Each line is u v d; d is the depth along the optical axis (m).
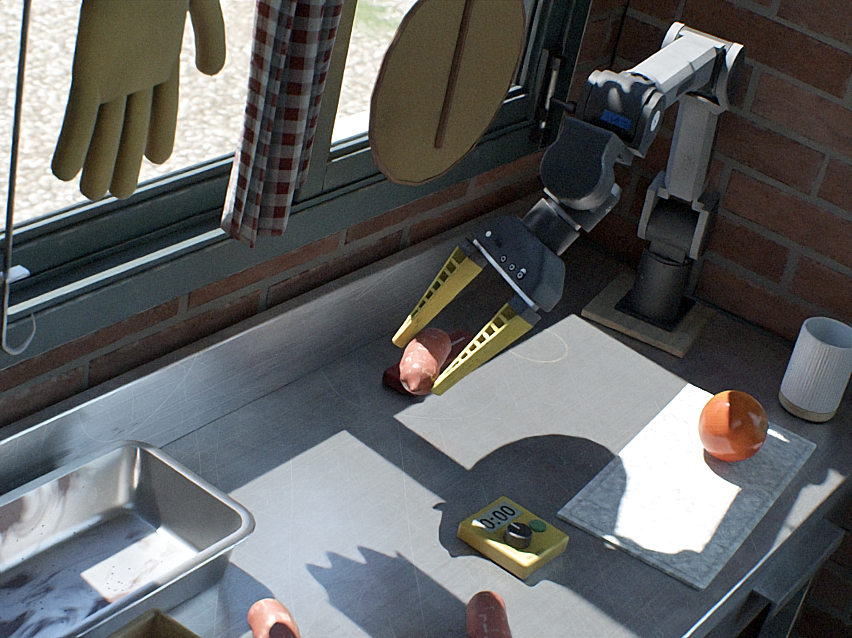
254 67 1.269
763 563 1.567
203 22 1.191
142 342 1.484
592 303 1.956
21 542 1.340
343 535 1.471
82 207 1.417
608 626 1.427
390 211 1.756
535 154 1.990
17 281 1.363
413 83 1.488
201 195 1.535
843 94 1.864
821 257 1.951
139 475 1.427
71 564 1.353
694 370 1.880
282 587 1.387
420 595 1.415
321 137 1.589
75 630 1.192
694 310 1.995
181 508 1.405
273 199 1.384
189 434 1.563
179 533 1.412
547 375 1.802
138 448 1.418
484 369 1.787
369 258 1.764
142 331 1.480
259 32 1.254
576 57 1.955
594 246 2.158
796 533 1.639
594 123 1.443
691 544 1.557
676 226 1.883
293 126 1.348
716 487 1.657
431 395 1.717
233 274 1.556
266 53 1.261
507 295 1.954
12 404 1.363
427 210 1.825
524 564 1.455
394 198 1.746
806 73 1.885
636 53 2.021
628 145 1.429
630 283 2.026
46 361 1.376
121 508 1.432
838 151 1.892
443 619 1.392
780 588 1.700
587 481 1.629
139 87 1.159
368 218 1.721
